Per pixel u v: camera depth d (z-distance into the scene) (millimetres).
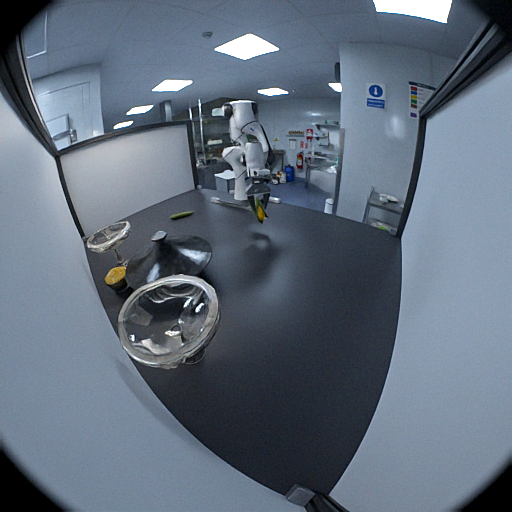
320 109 3867
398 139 1312
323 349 437
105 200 1111
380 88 1110
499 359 53
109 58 703
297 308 562
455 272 223
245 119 814
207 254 658
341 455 198
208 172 3026
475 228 175
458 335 150
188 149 1585
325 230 977
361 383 339
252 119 826
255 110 908
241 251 832
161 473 69
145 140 1198
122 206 1258
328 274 686
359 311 529
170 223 1126
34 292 105
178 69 1601
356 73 1147
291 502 107
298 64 1775
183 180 1685
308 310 552
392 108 1169
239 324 519
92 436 51
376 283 625
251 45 1239
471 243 184
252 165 808
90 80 738
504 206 94
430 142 480
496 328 77
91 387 113
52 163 503
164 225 1107
